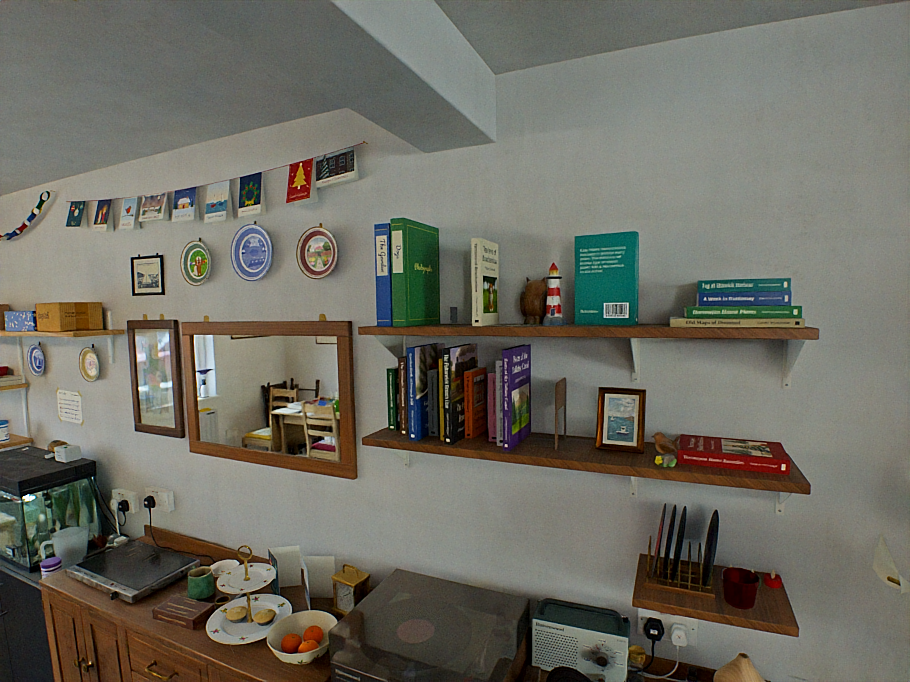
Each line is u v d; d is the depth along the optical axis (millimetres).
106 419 2177
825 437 1078
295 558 1695
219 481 1895
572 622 1244
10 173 2052
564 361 1309
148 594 1620
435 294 1398
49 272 2282
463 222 1394
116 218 2034
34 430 2461
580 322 1197
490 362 1395
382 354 1539
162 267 1920
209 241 1812
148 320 1962
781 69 1054
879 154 994
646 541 1258
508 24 1075
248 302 1754
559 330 1087
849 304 1040
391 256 1251
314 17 729
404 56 877
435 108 1092
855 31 990
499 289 1367
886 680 1057
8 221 2415
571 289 1286
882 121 987
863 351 1036
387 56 856
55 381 2334
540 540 1377
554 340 1315
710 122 1122
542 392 1340
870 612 1063
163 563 1772
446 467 1480
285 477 1750
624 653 1183
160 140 1750
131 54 1143
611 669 1198
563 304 1298
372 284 1534
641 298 1217
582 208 1258
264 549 1826
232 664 1305
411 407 1281
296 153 1615
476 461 1438
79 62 1164
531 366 1347
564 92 1251
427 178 1428
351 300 1571
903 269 994
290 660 1261
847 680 1090
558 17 1049
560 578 1361
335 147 1550
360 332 1302
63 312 1928
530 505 1380
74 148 1785
